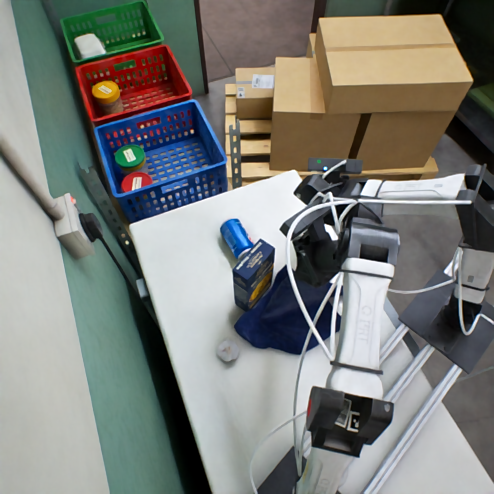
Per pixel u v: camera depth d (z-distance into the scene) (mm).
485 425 1627
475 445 1590
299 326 959
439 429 859
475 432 1614
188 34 2311
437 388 884
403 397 893
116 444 558
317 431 529
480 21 2599
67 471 382
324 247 670
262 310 988
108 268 1014
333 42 1791
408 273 1987
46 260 551
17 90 746
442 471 818
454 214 657
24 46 983
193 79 2577
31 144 702
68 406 442
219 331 978
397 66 1698
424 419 851
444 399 1681
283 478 793
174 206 1502
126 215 1414
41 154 749
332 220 858
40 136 794
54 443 377
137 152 1497
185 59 2436
